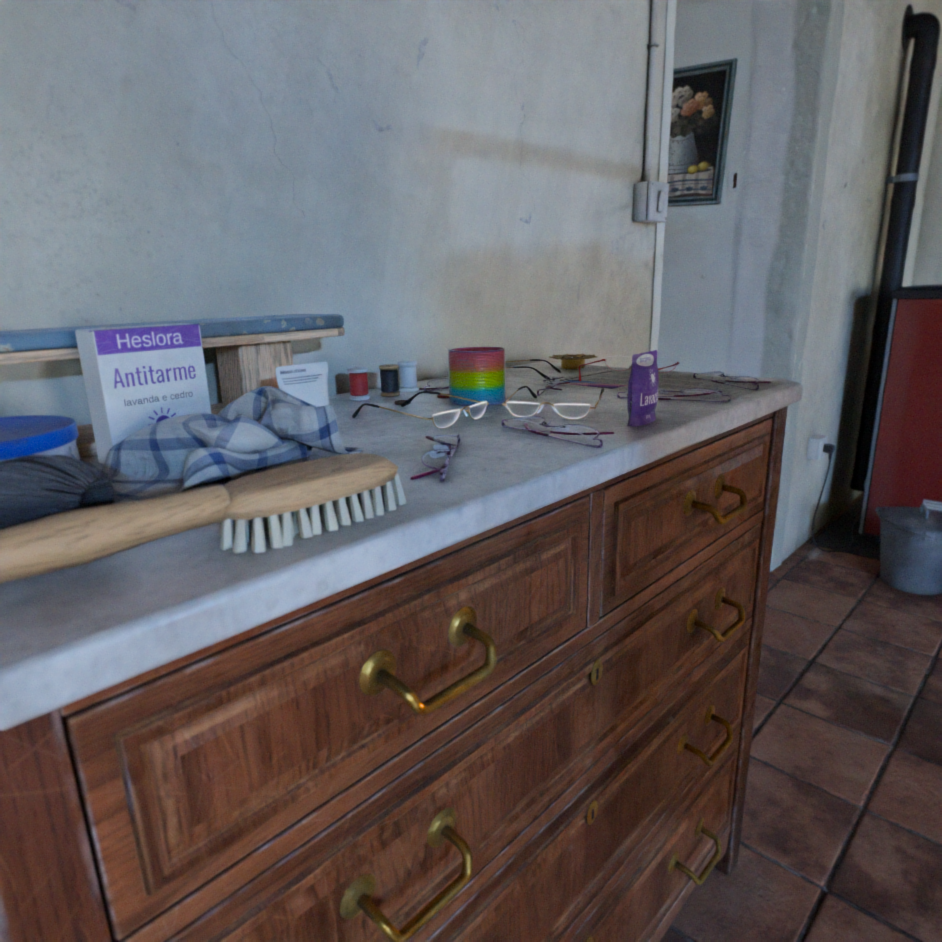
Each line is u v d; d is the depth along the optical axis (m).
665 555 0.755
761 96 2.043
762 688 1.714
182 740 0.355
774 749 1.492
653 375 0.685
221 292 0.826
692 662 0.869
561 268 1.321
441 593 0.483
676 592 0.804
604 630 0.687
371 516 0.431
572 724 0.662
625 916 0.853
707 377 1.008
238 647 0.374
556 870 0.691
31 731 0.296
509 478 0.510
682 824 0.958
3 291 0.664
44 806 0.306
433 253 1.068
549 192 1.253
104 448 0.576
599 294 1.435
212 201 0.799
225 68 0.783
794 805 1.332
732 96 2.082
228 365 0.757
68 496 0.363
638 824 0.832
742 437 0.874
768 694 1.689
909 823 1.281
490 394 0.821
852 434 2.904
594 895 0.782
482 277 1.160
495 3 1.074
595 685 0.684
